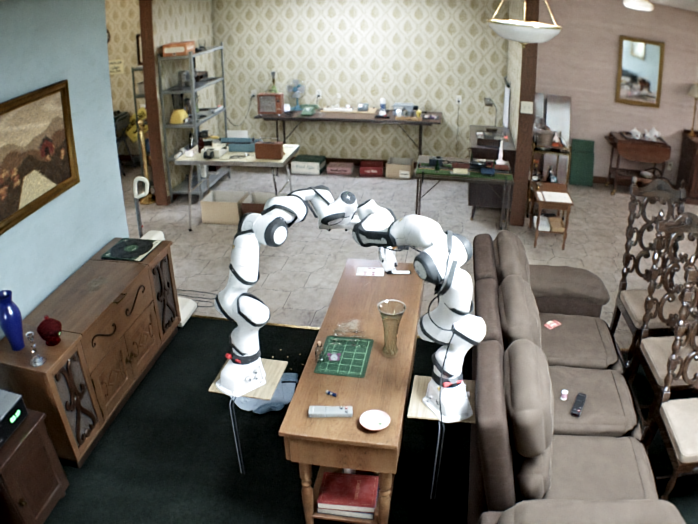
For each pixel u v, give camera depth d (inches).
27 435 93.04
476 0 257.32
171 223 238.36
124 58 298.36
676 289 121.70
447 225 233.60
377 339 110.43
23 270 119.67
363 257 208.45
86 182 143.08
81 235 142.99
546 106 273.41
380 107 273.92
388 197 261.89
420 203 231.09
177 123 245.36
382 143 296.89
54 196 127.50
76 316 119.97
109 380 126.33
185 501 109.38
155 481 113.81
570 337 128.37
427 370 149.72
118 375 130.42
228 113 303.36
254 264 90.82
